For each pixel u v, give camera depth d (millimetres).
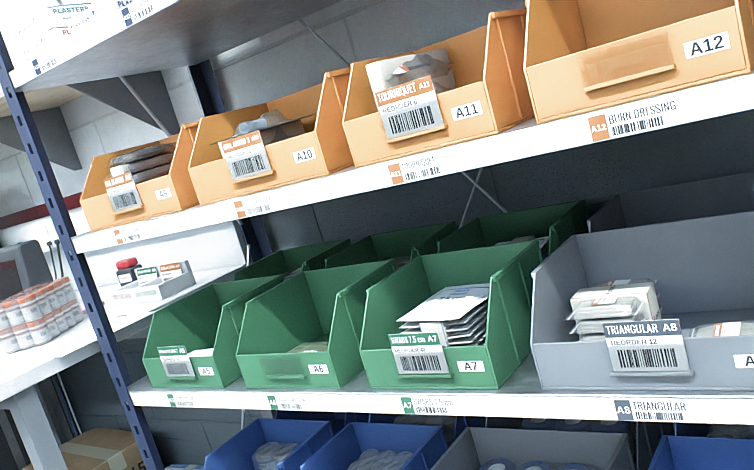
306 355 1019
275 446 1416
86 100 1884
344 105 935
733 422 687
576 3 853
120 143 1860
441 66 938
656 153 1113
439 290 1102
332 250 1409
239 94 1569
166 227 1086
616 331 737
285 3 1164
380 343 993
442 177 1344
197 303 1374
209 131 1076
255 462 1441
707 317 864
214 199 1025
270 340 1171
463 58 959
